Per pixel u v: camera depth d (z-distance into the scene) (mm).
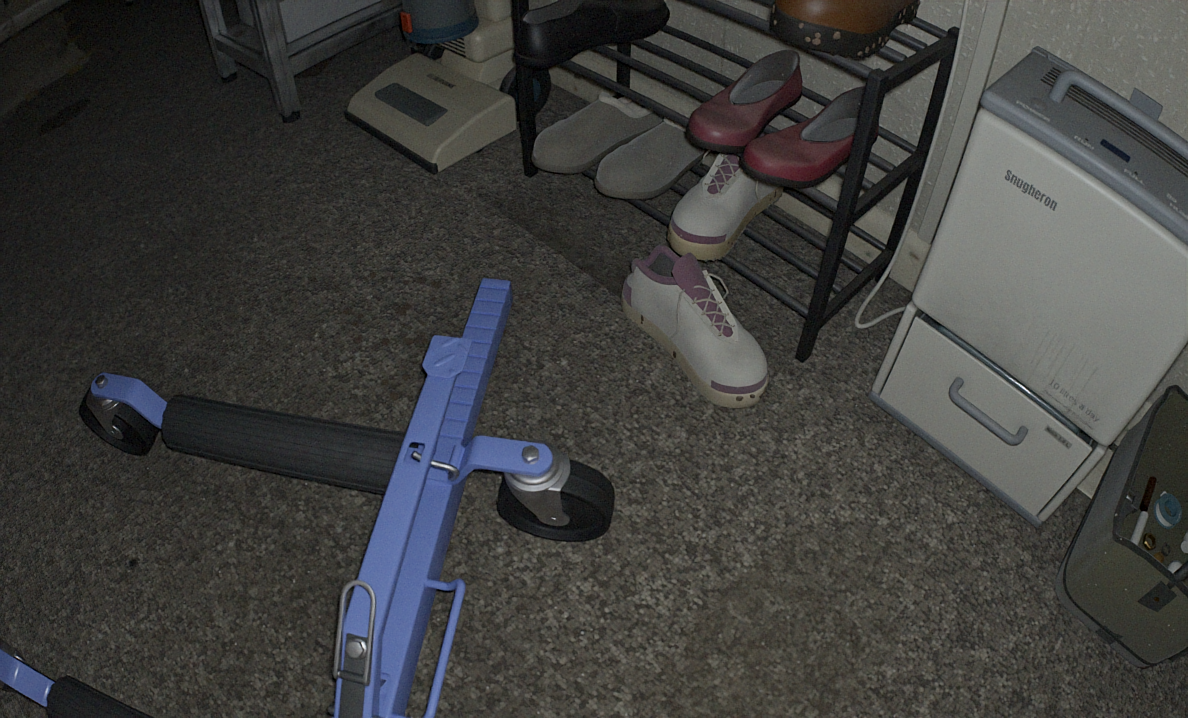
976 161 619
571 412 939
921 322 788
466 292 1076
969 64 794
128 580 770
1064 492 725
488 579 795
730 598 775
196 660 712
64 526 811
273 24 1235
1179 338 516
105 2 2226
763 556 807
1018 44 720
